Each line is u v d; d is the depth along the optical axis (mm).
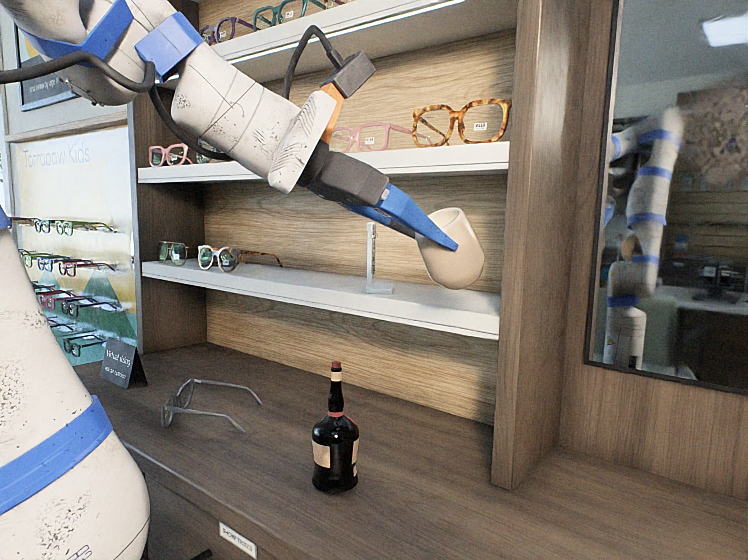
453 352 915
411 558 540
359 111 997
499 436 677
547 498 660
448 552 551
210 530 698
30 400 224
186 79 423
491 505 641
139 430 836
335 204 1059
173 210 1285
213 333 1378
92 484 246
